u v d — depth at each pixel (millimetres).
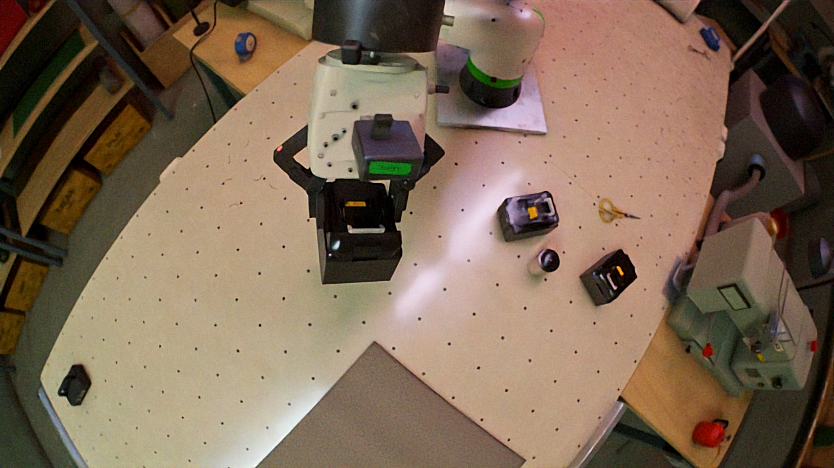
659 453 1215
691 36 925
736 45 1904
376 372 605
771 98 704
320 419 578
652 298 647
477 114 738
